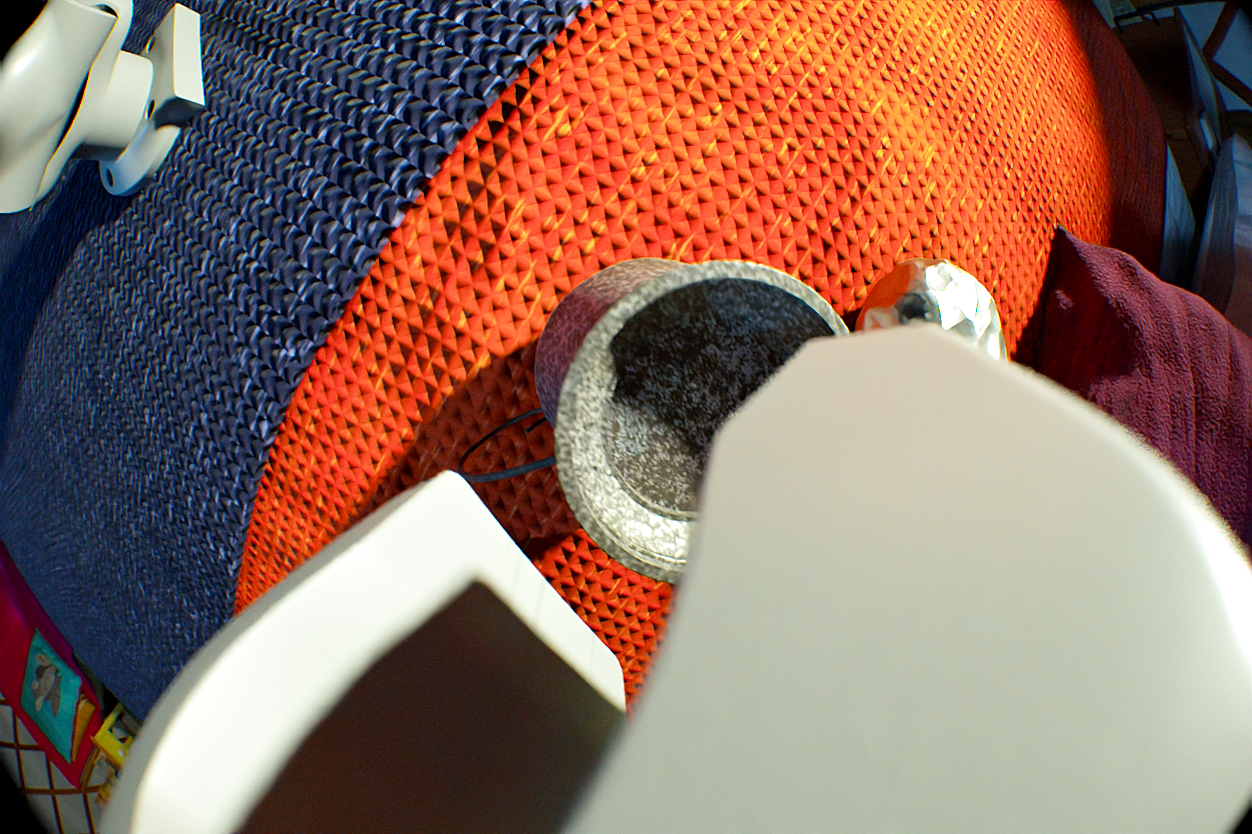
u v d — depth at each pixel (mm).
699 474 113
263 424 184
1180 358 125
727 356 108
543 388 169
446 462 210
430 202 178
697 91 177
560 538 227
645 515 108
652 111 178
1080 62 168
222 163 147
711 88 177
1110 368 164
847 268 203
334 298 173
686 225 192
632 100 176
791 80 179
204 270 161
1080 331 184
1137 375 147
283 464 202
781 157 188
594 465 102
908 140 189
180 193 146
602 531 95
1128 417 149
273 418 184
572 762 67
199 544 197
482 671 59
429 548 61
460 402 203
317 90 146
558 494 220
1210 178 195
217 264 161
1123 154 190
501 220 184
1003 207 201
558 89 171
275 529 211
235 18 118
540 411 201
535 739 63
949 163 193
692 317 101
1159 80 219
